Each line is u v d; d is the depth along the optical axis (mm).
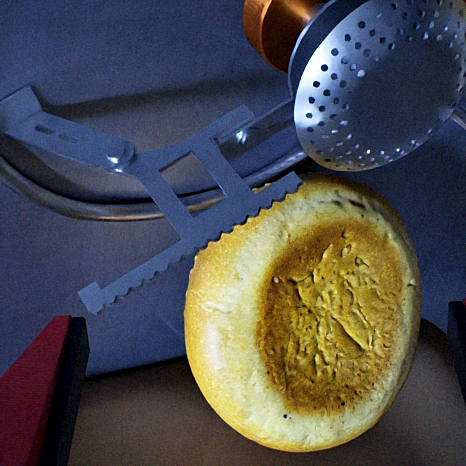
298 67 251
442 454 344
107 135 265
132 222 315
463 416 356
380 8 232
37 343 162
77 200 299
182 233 240
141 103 292
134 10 274
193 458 328
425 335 381
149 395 342
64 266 315
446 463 342
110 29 274
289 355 308
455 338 160
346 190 314
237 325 300
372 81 238
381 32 233
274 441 312
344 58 254
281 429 309
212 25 286
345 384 316
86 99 284
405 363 327
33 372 155
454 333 160
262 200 239
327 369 314
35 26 265
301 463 333
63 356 161
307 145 248
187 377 350
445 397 362
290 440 313
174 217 244
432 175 358
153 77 288
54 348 161
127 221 308
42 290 317
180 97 296
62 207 295
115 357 346
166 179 311
